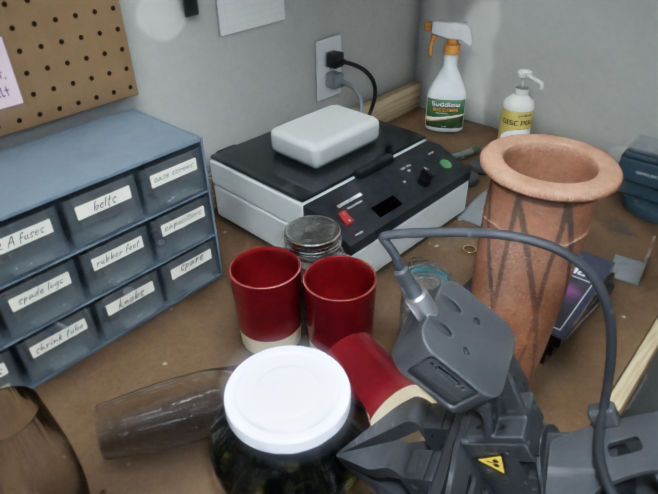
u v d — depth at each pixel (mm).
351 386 556
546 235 460
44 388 651
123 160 646
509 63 1164
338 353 579
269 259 696
